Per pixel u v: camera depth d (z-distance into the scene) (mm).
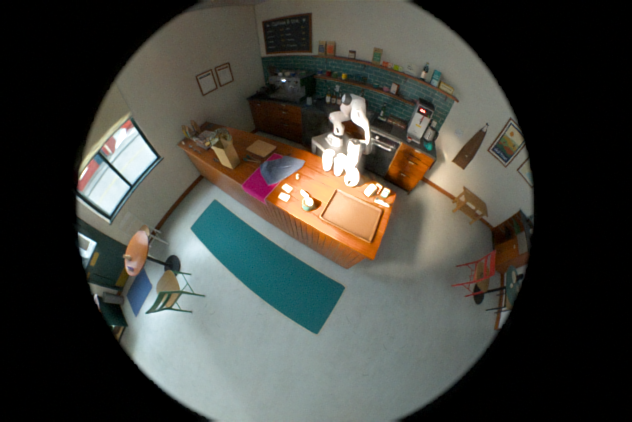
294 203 1196
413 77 1207
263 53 2077
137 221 1619
